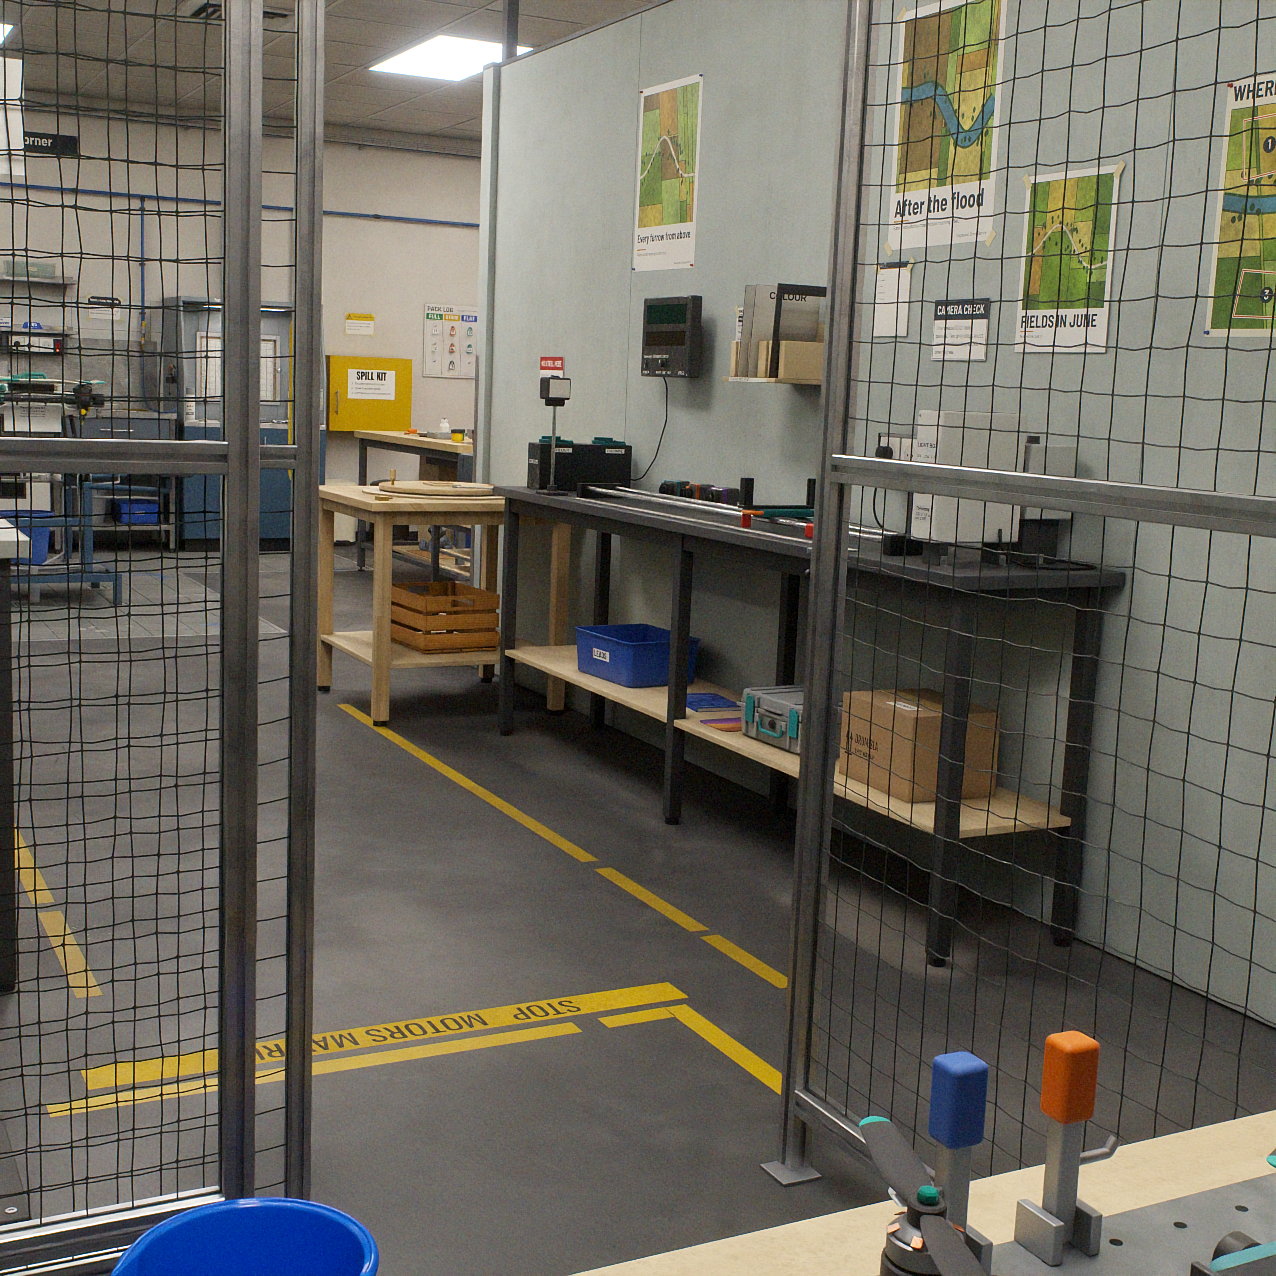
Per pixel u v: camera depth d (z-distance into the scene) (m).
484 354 6.683
